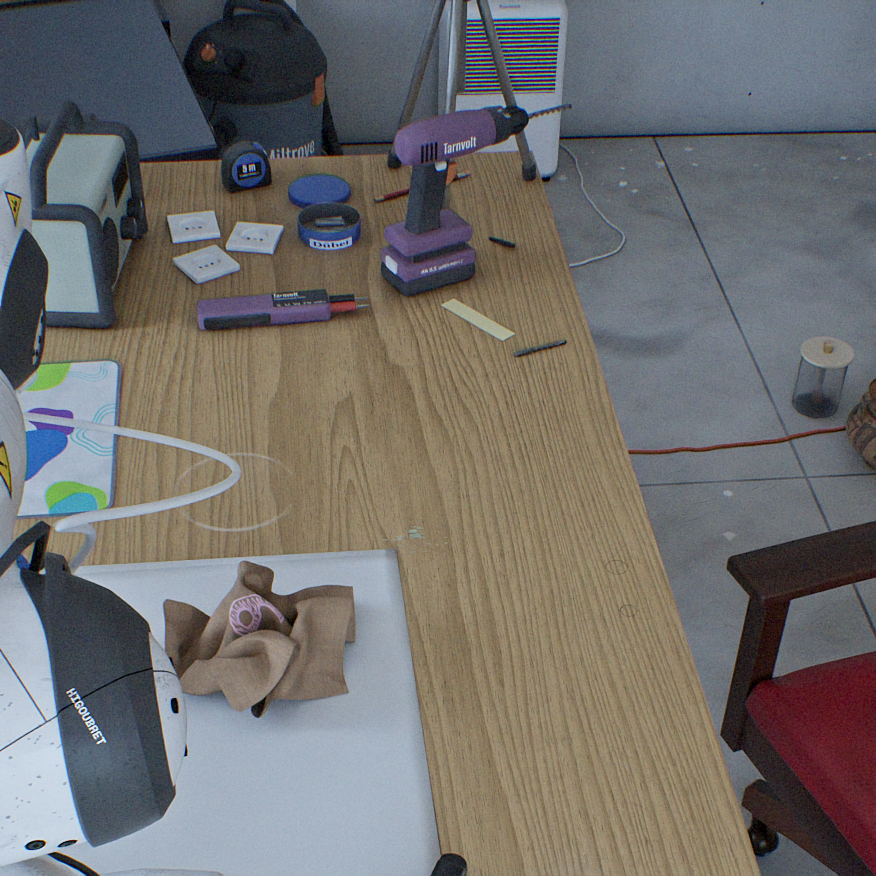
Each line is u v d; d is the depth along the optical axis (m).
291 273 2.127
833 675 1.945
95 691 0.582
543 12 3.610
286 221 2.233
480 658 1.583
